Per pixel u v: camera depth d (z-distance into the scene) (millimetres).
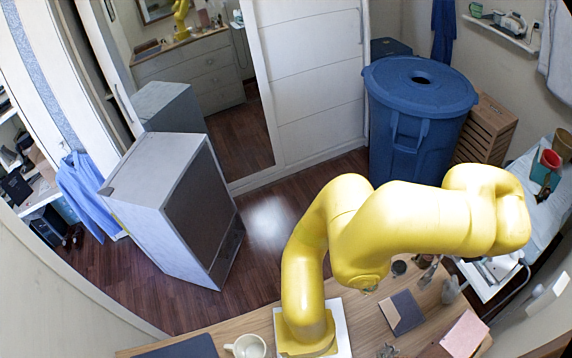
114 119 1563
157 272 1910
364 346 645
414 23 2299
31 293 468
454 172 336
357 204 379
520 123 1607
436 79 1485
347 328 689
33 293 475
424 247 286
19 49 994
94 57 1417
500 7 1324
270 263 1854
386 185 302
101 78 1484
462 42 1863
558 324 232
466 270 735
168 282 1845
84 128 1335
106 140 1440
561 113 1188
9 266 424
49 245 2175
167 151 1406
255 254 1917
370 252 300
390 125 1475
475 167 323
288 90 1872
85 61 1254
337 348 640
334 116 2155
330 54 1800
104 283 1880
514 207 319
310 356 624
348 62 1886
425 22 2156
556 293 363
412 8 2215
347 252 329
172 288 1810
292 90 1883
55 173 1679
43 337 432
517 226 306
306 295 484
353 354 636
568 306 250
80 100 1233
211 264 1611
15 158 1709
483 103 1683
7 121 1759
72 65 1104
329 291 773
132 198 1217
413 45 2470
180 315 1667
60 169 1547
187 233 1365
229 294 1739
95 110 1311
